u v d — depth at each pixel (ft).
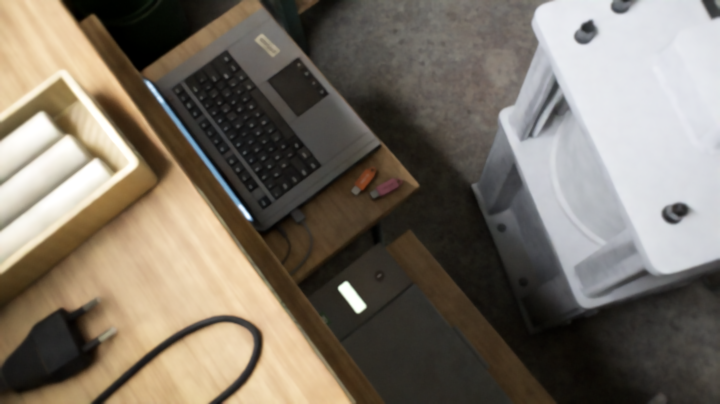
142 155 1.149
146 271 1.078
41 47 1.241
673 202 2.640
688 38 2.660
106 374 1.028
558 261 3.794
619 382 5.012
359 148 3.220
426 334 3.046
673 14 2.915
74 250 1.101
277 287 2.149
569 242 3.787
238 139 3.288
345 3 6.340
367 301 3.122
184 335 1.030
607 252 3.146
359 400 2.012
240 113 3.345
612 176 2.697
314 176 3.192
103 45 2.517
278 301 1.050
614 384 5.010
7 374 0.999
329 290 3.155
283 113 3.318
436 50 6.088
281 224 3.182
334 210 3.183
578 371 5.062
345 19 6.281
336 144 3.238
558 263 3.806
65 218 1.015
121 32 5.524
